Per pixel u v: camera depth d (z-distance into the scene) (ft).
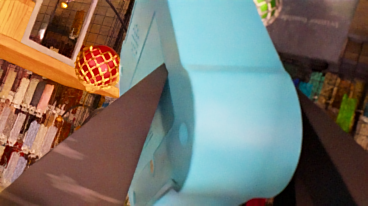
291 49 1.684
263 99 0.216
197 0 0.281
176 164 0.253
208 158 0.219
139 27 0.392
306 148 0.229
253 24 0.261
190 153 0.224
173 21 0.269
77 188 0.186
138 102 0.247
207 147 0.217
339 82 6.956
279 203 0.250
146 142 0.346
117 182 0.189
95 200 0.180
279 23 1.712
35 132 8.199
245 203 6.233
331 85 6.238
